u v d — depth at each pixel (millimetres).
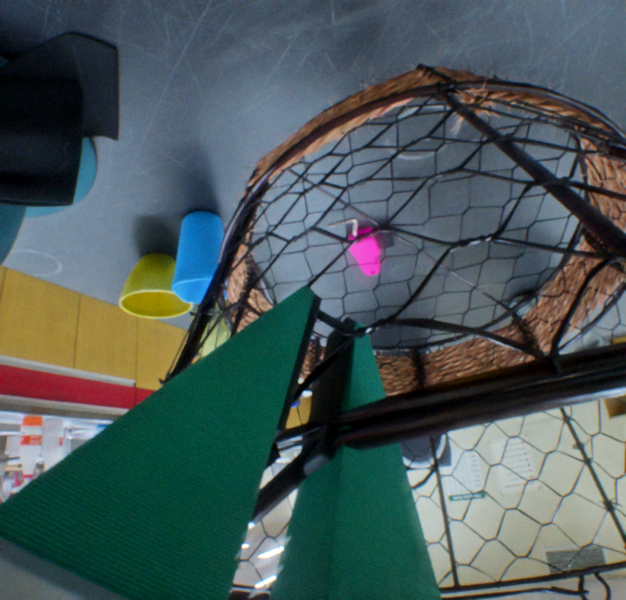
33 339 1694
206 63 315
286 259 642
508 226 617
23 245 514
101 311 2068
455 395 54
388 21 298
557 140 442
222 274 152
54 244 522
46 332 1759
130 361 2155
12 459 4277
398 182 491
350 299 826
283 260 644
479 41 319
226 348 54
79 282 628
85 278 619
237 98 352
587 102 390
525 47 327
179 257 472
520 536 4129
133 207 475
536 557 4002
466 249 676
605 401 4017
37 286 1774
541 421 4366
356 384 65
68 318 1880
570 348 838
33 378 1648
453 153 450
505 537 4191
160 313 618
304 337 67
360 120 173
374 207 536
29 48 279
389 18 295
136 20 274
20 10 254
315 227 112
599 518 3850
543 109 157
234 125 380
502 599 3670
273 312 65
